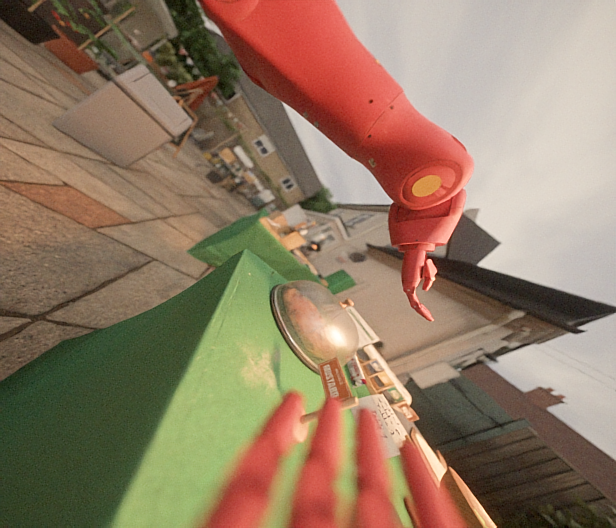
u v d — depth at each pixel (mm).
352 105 153
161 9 3866
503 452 1934
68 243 642
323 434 57
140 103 1026
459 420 2277
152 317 318
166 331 205
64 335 477
